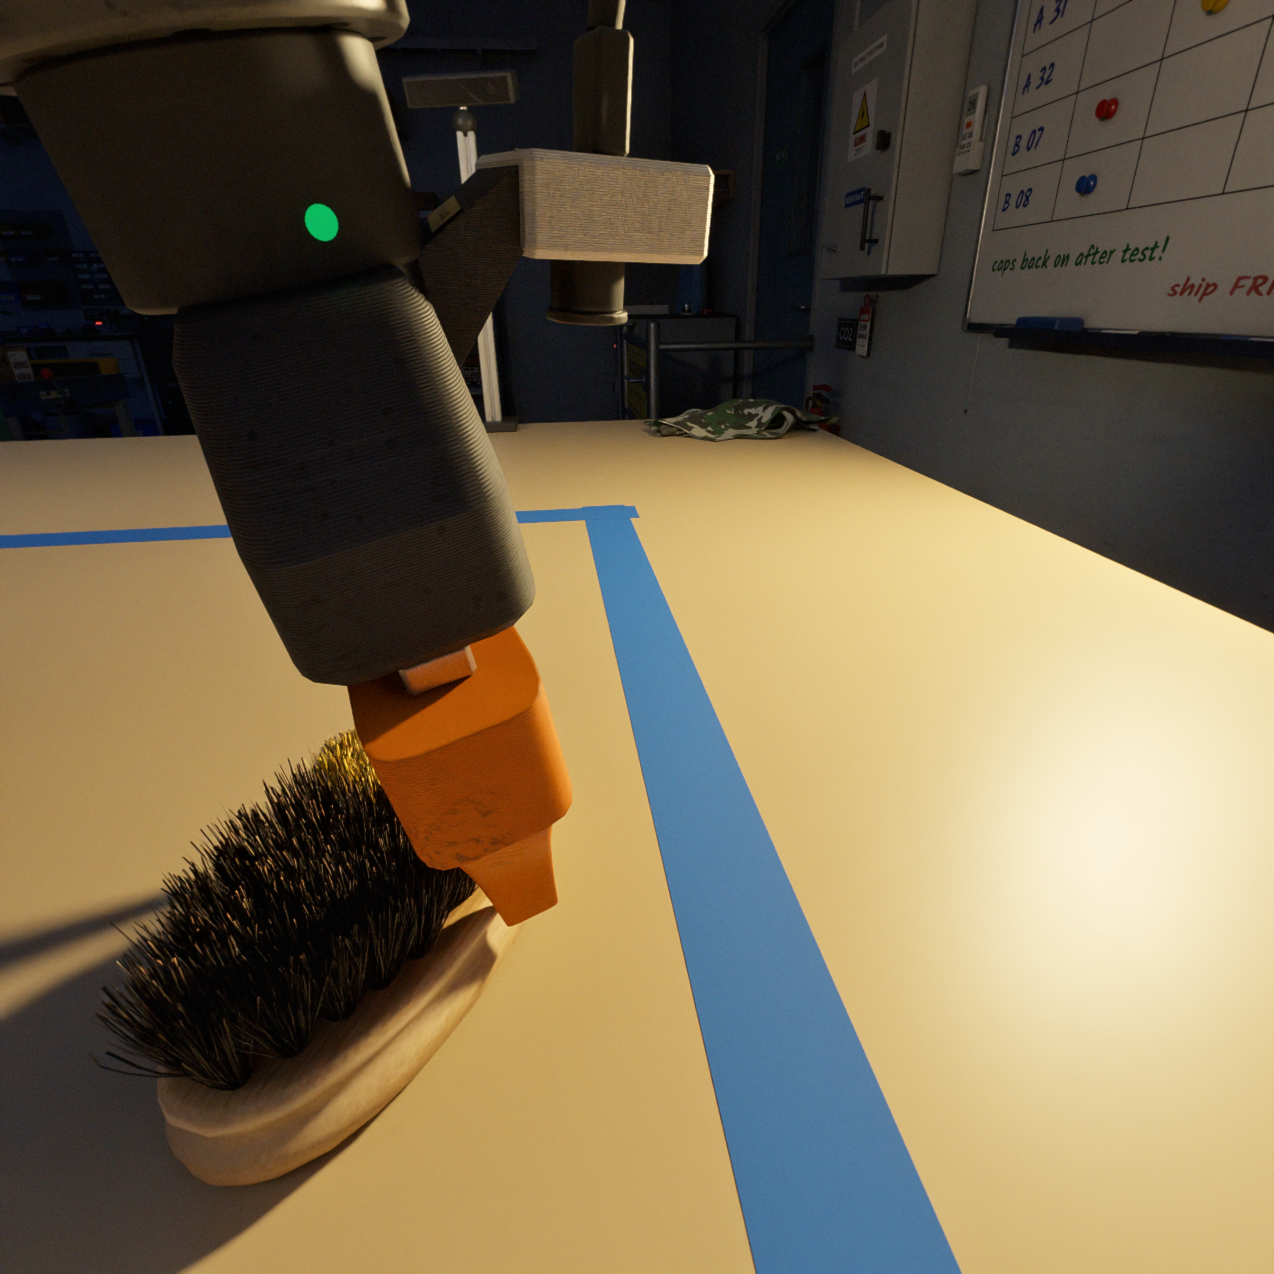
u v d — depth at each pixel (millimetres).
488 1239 128
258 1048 136
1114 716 282
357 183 106
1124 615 370
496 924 175
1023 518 1487
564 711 292
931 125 1610
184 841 225
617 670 324
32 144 4603
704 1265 124
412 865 154
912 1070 155
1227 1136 142
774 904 197
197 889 147
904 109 1591
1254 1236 127
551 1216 131
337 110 101
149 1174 138
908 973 177
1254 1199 132
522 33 4668
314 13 90
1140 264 1139
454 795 95
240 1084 128
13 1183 137
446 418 93
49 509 601
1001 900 198
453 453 91
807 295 2722
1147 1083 151
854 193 1848
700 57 4006
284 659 339
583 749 267
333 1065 134
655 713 289
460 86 779
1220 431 1036
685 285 4154
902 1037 162
